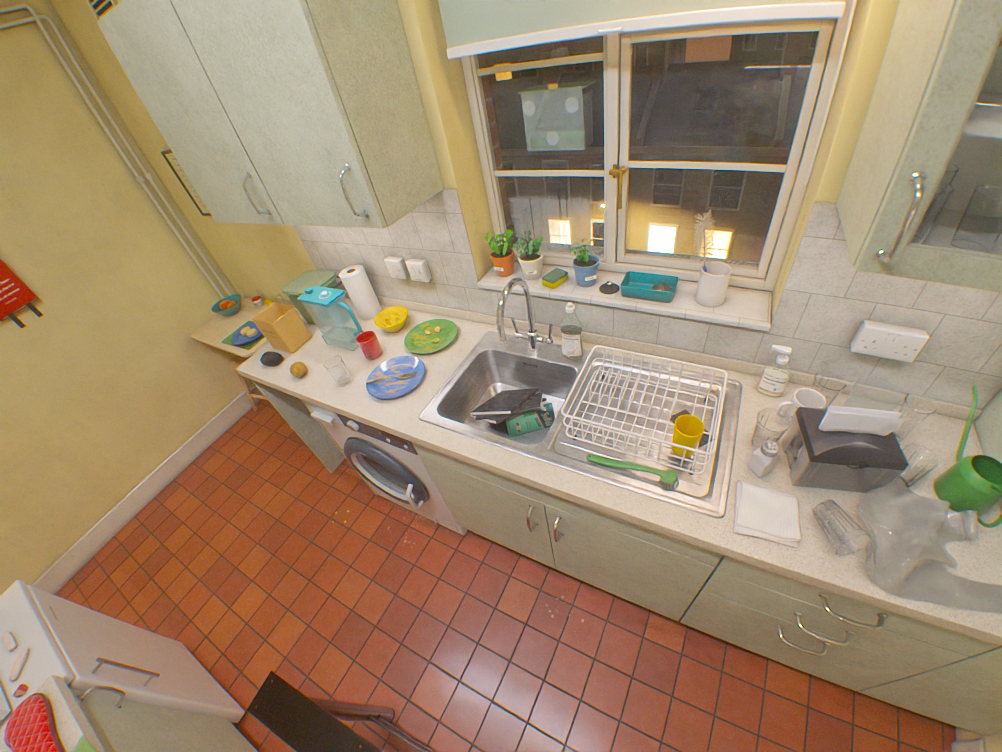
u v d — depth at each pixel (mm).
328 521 2096
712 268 1158
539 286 1398
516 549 1650
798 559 813
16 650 950
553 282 1349
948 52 398
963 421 960
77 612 1236
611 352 1384
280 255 2028
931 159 479
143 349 2209
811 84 815
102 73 1645
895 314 894
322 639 1665
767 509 886
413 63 1030
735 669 1362
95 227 1875
